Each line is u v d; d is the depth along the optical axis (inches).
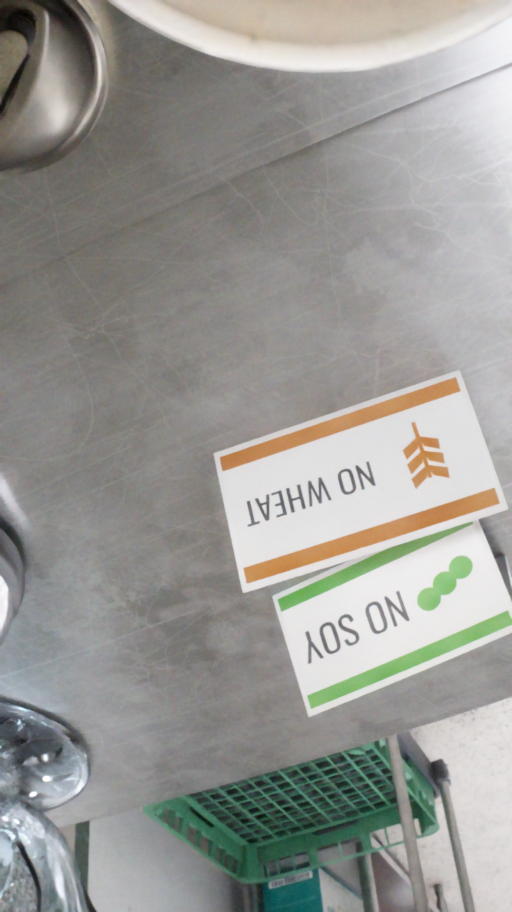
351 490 12.64
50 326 11.89
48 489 13.77
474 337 12.49
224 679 17.29
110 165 10.48
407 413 12.81
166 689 17.38
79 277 11.44
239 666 17.05
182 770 19.45
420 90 10.13
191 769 19.45
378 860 91.48
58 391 12.59
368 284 11.82
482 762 92.74
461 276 11.83
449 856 108.19
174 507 14.20
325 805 83.83
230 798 79.97
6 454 13.26
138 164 10.51
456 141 10.57
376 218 11.20
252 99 10.08
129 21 9.39
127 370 12.45
